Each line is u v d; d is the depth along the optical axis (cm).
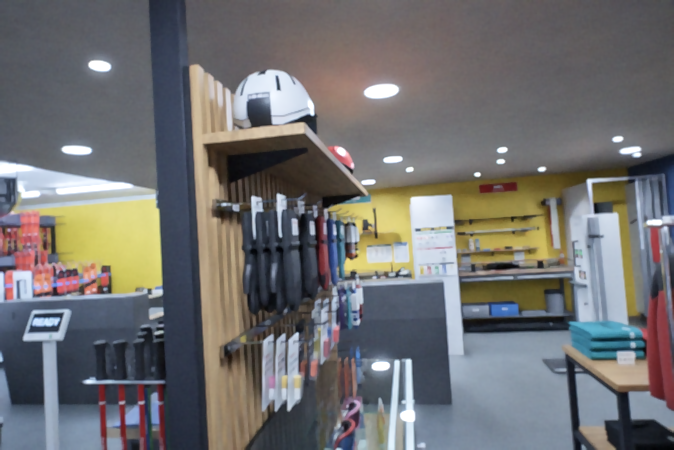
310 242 126.7
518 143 411.5
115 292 800.6
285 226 105.4
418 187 713.8
